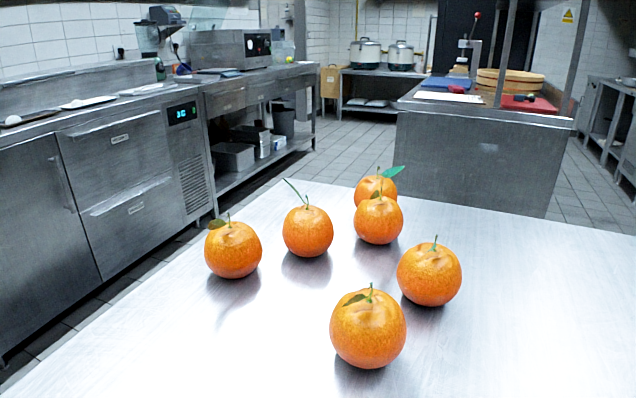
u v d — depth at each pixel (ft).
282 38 10.979
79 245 4.784
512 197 4.938
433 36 15.563
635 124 9.107
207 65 8.794
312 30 15.445
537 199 4.810
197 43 8.621
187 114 6.329
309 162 11.552
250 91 8.111
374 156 12.114
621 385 0.905
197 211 7.113
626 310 1.181
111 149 4.997
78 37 6.223
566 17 13.173
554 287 1.315
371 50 15.316
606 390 0.897
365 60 15.498
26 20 5.241
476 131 4.746
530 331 1.118
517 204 4.951
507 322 1.159
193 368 1.000
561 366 0.986
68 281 4.703
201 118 6.818
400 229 1.538
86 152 4.630
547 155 4.515
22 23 5.193
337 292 1.302
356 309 0.943
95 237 5.014
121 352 1.041
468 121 4.730
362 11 16.217
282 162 11.546
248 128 10.113
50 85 4.811
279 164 11.372
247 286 1.332
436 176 5.236
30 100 4.587
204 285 1.336
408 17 15.596
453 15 8.085
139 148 5.471
